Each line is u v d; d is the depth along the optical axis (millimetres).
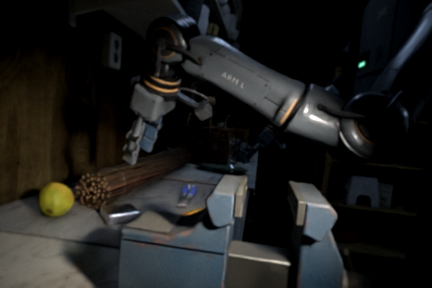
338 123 390
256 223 3124
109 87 1129
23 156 747
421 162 2569
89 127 1022
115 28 1131
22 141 740
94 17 991
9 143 703
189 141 1534
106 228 607
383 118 371
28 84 742
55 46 823
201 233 344
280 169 3047
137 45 1335
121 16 1055
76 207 721
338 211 2987
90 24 972
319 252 328
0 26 654
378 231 2940
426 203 745
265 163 3066
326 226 309
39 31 762
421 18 466
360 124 378
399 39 601
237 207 322
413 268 774
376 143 376
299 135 416
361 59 752
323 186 2439
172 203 823
